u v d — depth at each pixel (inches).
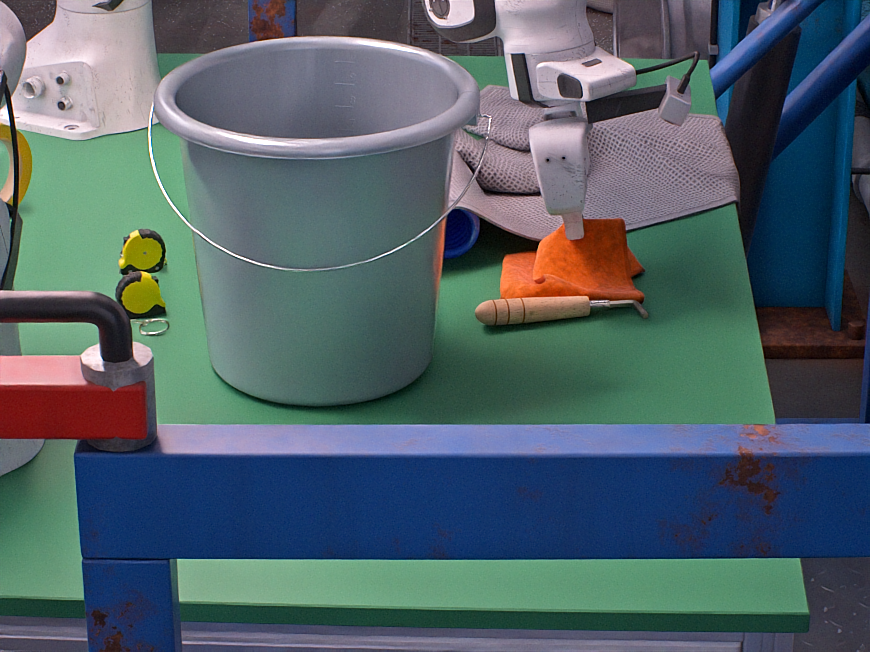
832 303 159.14
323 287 85.81
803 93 133.40
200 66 89.88
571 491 64.60
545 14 94.04
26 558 79.06
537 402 89.03
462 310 96.04
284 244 85.08
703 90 118.54
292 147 82.48
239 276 86.51
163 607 66.07
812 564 133.85
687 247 101.55
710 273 99.21
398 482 64.48
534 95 95.09
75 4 111.59
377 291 86.51
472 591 77.37
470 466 64.29
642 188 106.98
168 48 212.35
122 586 65.80
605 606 76.55
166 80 88.03
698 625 76.43
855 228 176.85
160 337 93.87
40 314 62.96
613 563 78.89
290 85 92.40
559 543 65.25
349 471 64.34
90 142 112.37
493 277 98.84
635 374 91.05
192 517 64.91
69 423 63.67
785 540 65.23
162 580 65.72
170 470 64.33
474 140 108.89
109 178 108.40
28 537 80.27
